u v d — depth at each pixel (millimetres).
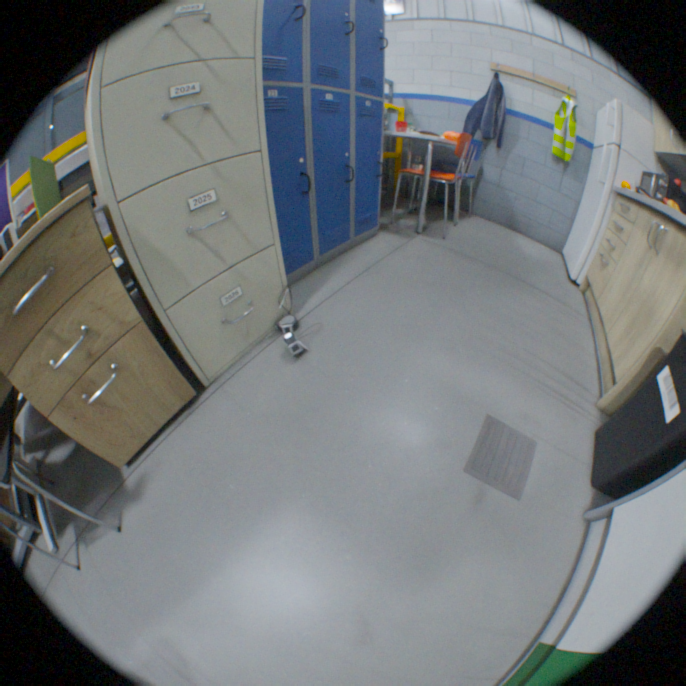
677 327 259
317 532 503
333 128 804
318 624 326
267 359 868
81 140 244
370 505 551
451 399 756
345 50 499
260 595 371
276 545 472
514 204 1786
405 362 859
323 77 570
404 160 2166
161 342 931
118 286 379
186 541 438
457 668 175
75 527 313
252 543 469
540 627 192
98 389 405
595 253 1067
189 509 505
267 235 710
